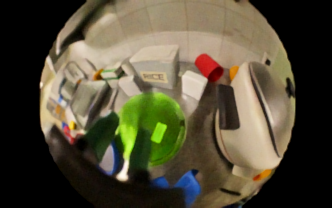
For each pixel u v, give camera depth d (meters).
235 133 0.089
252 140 0.050
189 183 0.122
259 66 0.061
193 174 0.137
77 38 0.143
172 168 0.158
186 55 0.332
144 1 0.115
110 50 0.350
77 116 0.306
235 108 0.090
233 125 0.079
